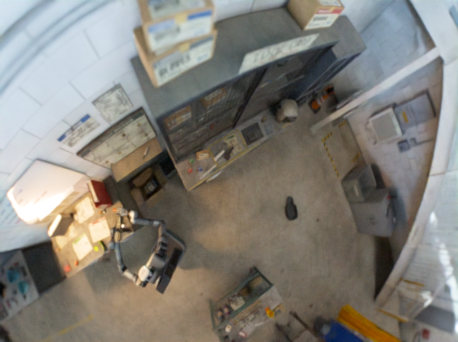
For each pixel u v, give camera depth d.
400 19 1.632
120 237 1.907
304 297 3.106
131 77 0.981
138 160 1.907
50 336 1.857
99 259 2.070
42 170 0.934
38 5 0.249
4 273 1.192
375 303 3.516
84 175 1.507
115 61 0.788
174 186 2.858
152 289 2.579
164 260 1.720
